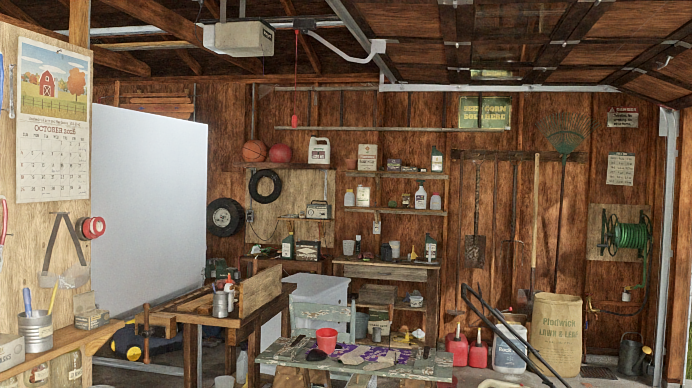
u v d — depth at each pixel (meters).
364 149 4.743
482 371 4.261
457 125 4.786
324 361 2.504
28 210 1.303
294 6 4.178
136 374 3.984
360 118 4.972
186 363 2.858
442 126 4.664
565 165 4.601
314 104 4.965
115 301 2.585
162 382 3.856
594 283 4.582
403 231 4.923
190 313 2.601
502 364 4.226
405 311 4.945
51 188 1.364
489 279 4.773
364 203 4.770
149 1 3.246
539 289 4.683
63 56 1.386
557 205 4.627
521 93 4.574
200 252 3.450
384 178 4.944
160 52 5.075
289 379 2.510
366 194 4.765
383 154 4.938
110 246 2.535
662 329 3.941
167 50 5.026
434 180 4.847
